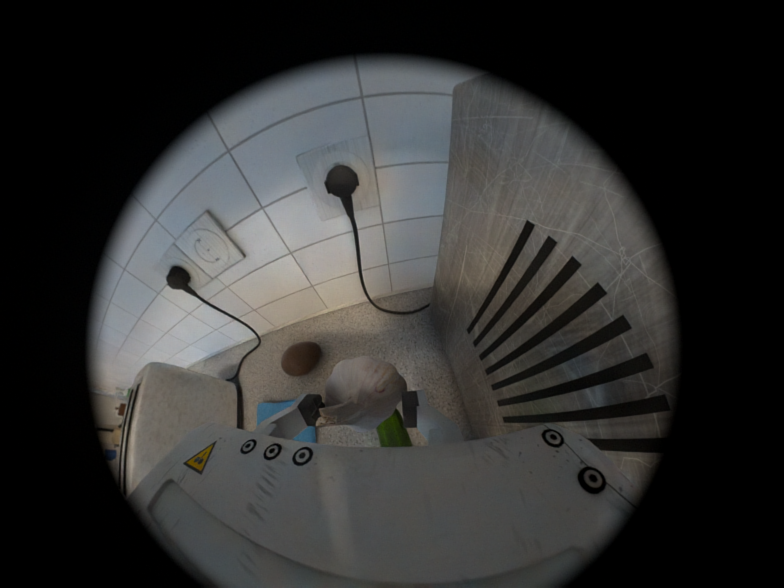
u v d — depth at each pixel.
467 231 0.101
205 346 0.309
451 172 0.082
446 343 0.227
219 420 0.197
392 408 0.098
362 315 0.310
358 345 0.283
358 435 0.219
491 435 0.137
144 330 0.172
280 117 0.052
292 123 0.061
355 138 0.086
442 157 0.112
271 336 0.328
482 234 0.087
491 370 0.124
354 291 0.301
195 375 0.181
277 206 0.132
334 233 0.188
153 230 0.071
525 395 0.085
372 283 0.291
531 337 0.074
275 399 0.260
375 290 0.310
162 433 0.098
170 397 0.125
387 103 0.060
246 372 0.298
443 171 0.127
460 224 0.105
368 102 0.058
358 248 0.197
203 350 0.320
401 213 0.178
